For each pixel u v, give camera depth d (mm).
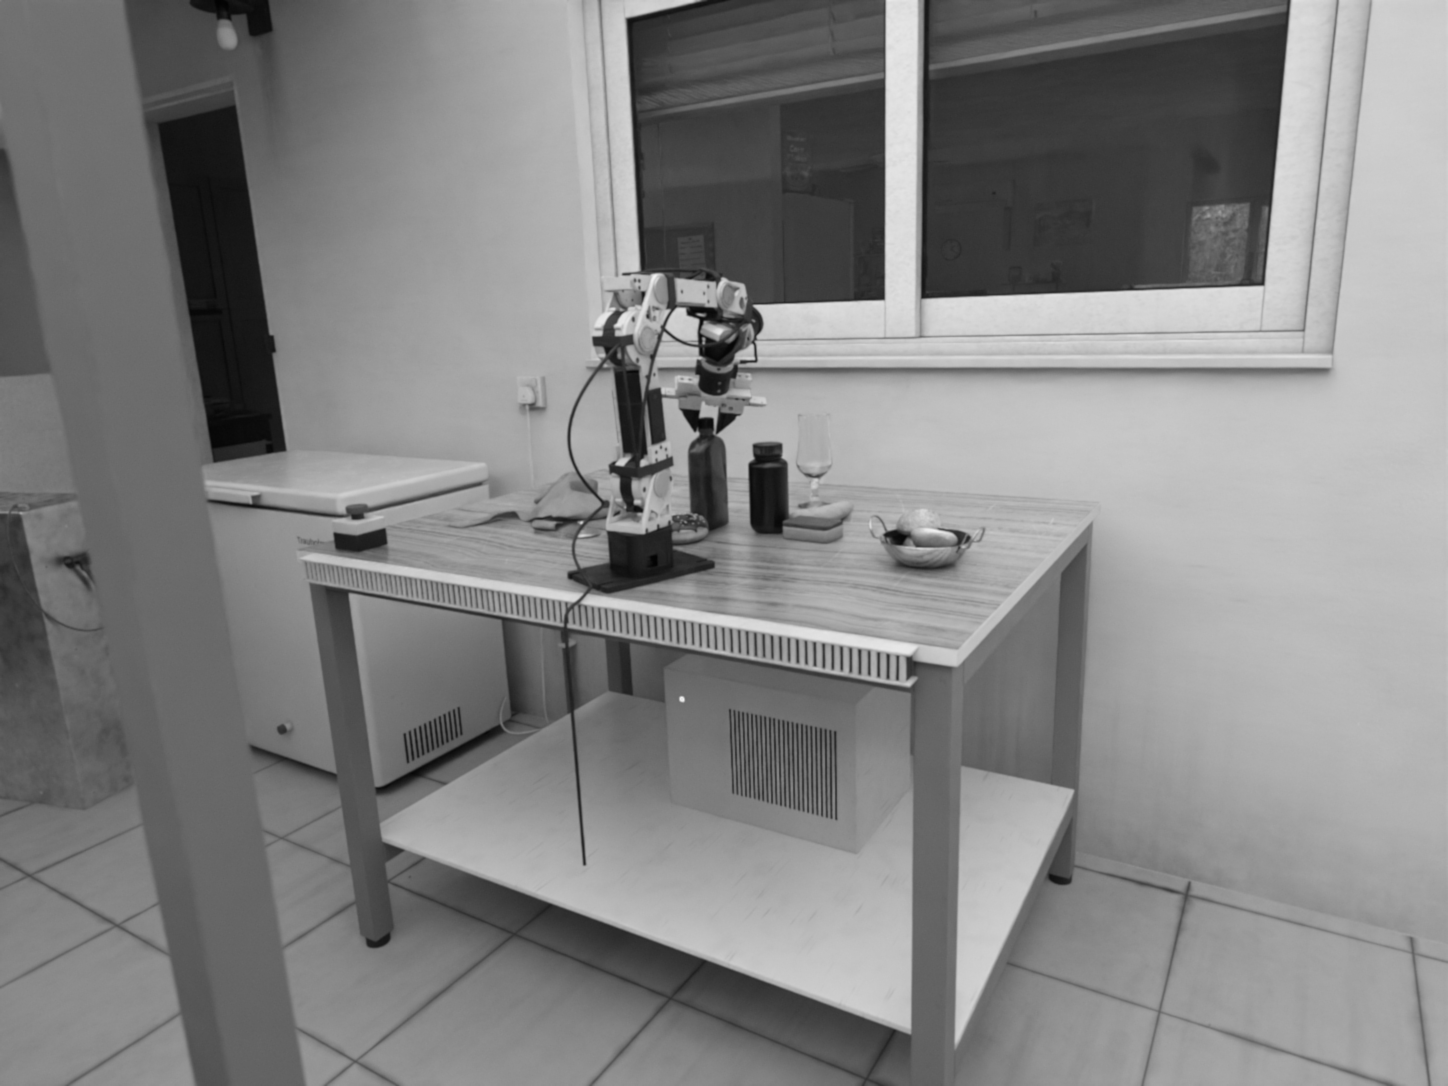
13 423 3444
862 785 1832
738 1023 1745
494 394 2883
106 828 2511
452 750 2885
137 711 452
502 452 2919
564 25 2469
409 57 2765
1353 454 1781
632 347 1431
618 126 2535
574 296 2645
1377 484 1772
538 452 2842
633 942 1979
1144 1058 1631
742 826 1955
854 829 1831
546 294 2694
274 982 507
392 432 3160
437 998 1839
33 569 2451
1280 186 1844
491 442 2934
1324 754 1918
